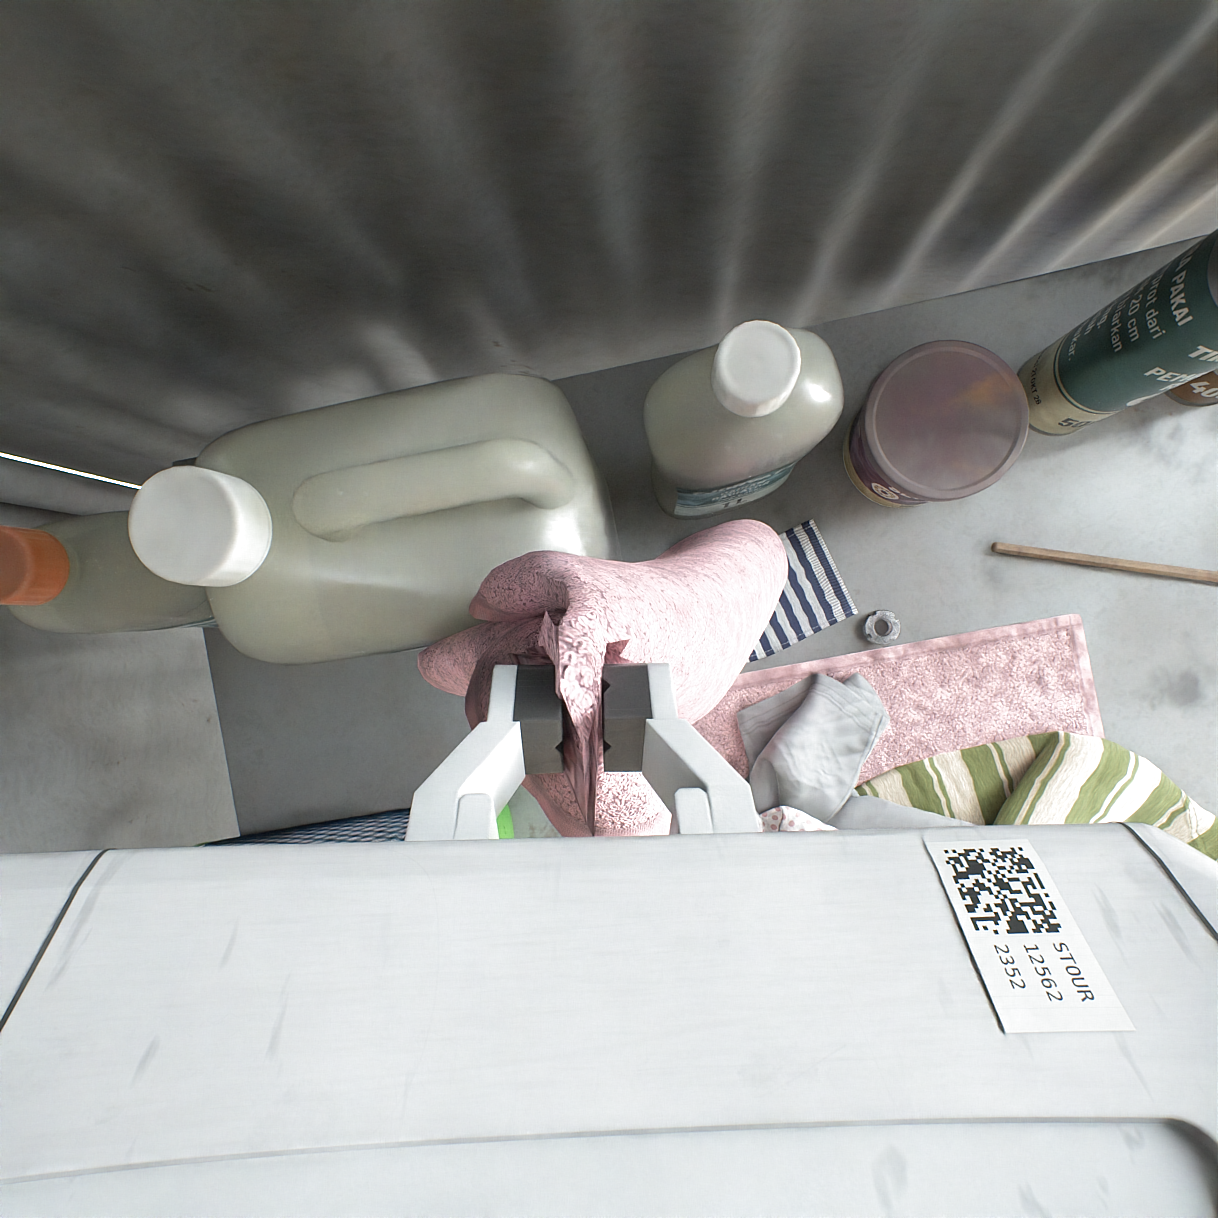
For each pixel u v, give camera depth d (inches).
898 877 4.08
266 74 11.22
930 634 21.07
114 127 11.81
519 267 17.97
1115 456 20.62
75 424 22.29
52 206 13.17
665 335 24.41
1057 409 19.19
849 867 4.12
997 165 17.83
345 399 24.56
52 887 3.95
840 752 20.39
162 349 18.39
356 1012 3.50
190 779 30.10
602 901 3.94
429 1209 3.04
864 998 3.60
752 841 4.27
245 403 23.16
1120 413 20.60
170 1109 3.21
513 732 5.31
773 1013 3.54
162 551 10.86
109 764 26.38
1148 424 20.55
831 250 20.08
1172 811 20.19
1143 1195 3.16
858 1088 3.31
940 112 15.14
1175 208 21.64
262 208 13.88
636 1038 3.44
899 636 21.14
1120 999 3.63
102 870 4.04
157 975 3.62
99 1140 3.14
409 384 24.67
